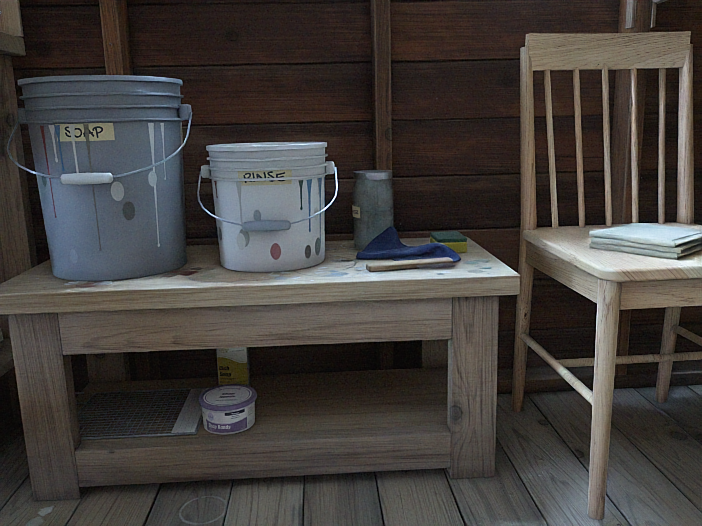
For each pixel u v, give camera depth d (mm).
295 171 1208
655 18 1498
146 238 1213
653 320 1750
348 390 1472
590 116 1628
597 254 1158
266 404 1409
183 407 1394
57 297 1130
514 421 1522
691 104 1447
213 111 1571
